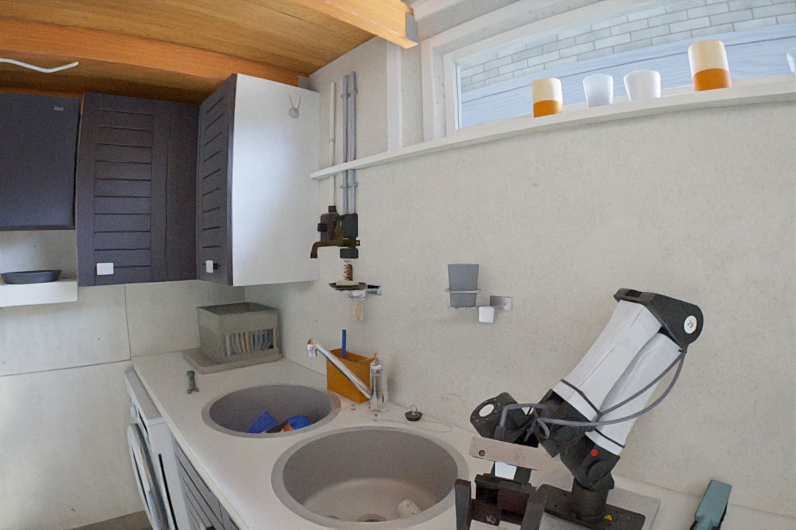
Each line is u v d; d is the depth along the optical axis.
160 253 1.321
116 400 1.481
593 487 0.502
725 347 0.531
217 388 1.235
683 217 0.581
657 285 0.622
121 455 1.480
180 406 1.059
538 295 0.807
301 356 1.538
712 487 0.493
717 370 0.540
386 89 1.112
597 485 0.497
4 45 0.706
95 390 1.418
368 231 1.201
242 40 1.100
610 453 0.507
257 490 0.678
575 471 0.516
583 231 0.726
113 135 1.169
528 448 0.417
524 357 0.836
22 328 1.209
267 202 1.252
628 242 0.660
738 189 0.505
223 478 0.709
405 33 0.974
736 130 0.495
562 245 0.761
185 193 1.375
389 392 1.167
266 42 1.130
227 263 1.167
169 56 1.049
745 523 0.438
